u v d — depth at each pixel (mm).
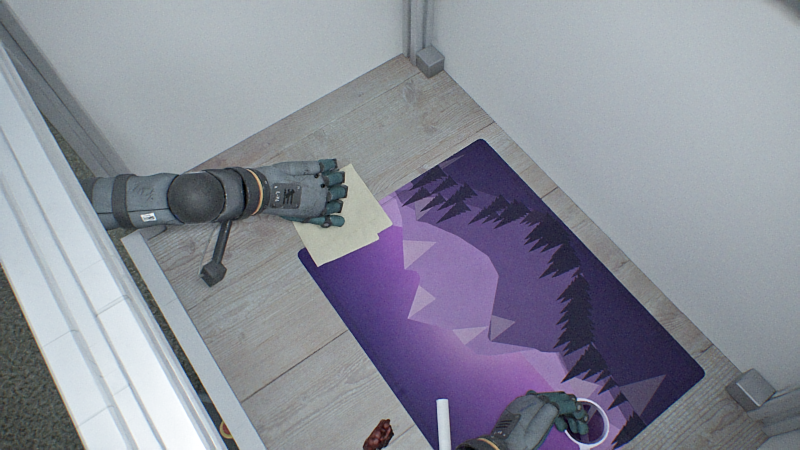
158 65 835
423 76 1127
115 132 876
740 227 725
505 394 857
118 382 260
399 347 889
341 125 1076
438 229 977
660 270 905
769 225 686
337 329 905
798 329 735
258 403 856
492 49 964
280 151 1051
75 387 251
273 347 892
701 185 741
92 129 796
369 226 978
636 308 915
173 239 974
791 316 733
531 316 910
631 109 772
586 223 985
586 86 821
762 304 763
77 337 262
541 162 1022
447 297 924
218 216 723
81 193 326
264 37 914
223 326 907
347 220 981
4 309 1730
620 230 936
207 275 749
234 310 919
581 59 801
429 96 1106
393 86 1117
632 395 856
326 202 828
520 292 927
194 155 1014
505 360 879
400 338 895
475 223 982
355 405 854
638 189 846
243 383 868
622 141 820
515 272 943
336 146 1056
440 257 955
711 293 835
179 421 244
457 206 997
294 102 1069
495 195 1006
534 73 904
